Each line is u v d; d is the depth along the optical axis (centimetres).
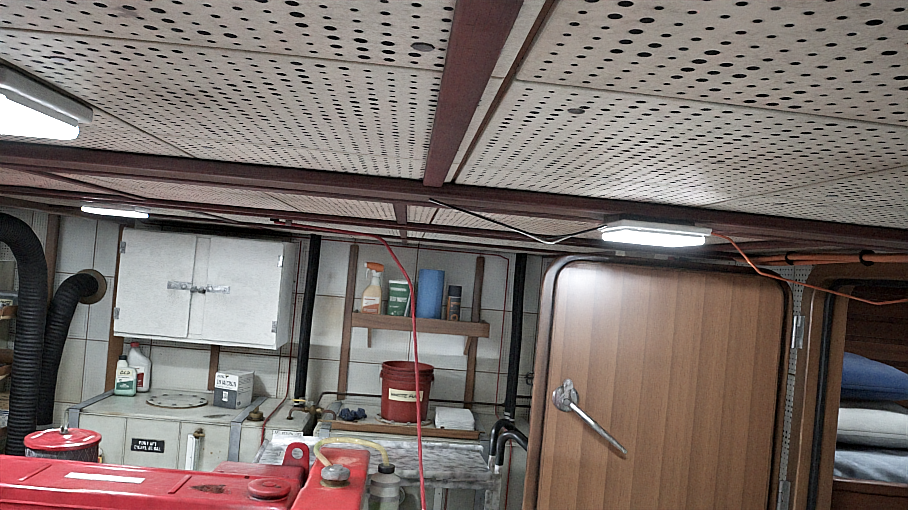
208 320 287.7
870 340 231.9
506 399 313.1
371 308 310.1
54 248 309.8
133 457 263.1
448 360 325.5
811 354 152.2
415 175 77.4
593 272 156.8
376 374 322.9
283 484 142.7
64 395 311.8
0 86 41.3
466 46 28.7
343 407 311.7
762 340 151.9
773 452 153.7
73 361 312.4
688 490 152.7
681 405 153.5
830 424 152.3
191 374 316.3
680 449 153.2
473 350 325.0
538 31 29.0
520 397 319.2
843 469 167.0
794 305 162.1
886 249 98.1
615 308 156.0
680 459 153.1
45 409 288.6
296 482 151.8
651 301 155.0
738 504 151.3
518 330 308.7
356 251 321.6
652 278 155.2
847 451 173.0
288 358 319.9
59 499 131.6
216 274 288.2
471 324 304.0
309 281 304.3
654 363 154.5
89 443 157.6
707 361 153.1
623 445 154.7
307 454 172.2
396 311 308.7
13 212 311.3
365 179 80.0
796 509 151.4
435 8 26.5
